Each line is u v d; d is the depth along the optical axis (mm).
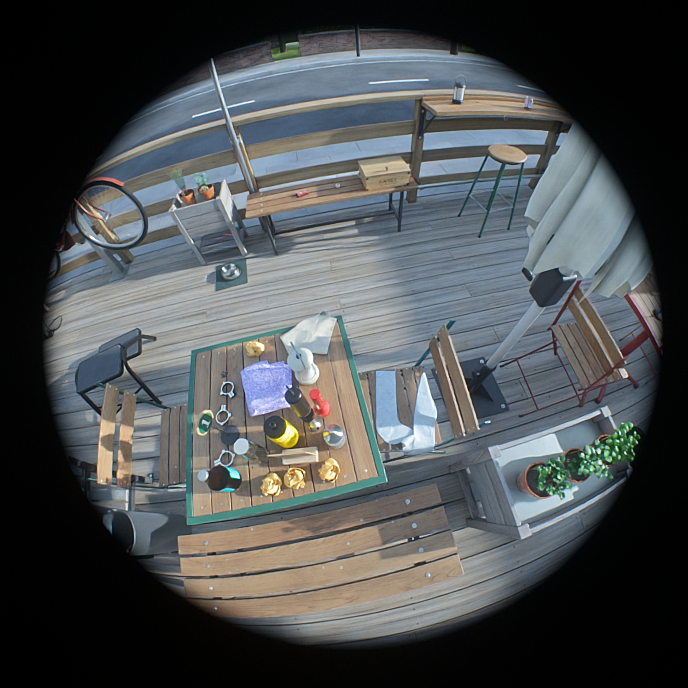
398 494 1081
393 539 994
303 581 929
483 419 1652
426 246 2495
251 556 980
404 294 2210
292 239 2661
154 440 1689
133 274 2584
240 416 1004
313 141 2193
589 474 876
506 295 2146
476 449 1563
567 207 605
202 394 1058
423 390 1298
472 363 1847
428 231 2606
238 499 852
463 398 951
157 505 1473
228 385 1073
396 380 1336
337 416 984
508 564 1229
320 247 2572
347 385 1044
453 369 1017
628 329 1906
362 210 2844
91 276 2650
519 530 842
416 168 2547
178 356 2028
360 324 2081
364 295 2230
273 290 2319
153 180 2116
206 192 2076
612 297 2081
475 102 1986
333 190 2273
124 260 2646
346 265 2424
